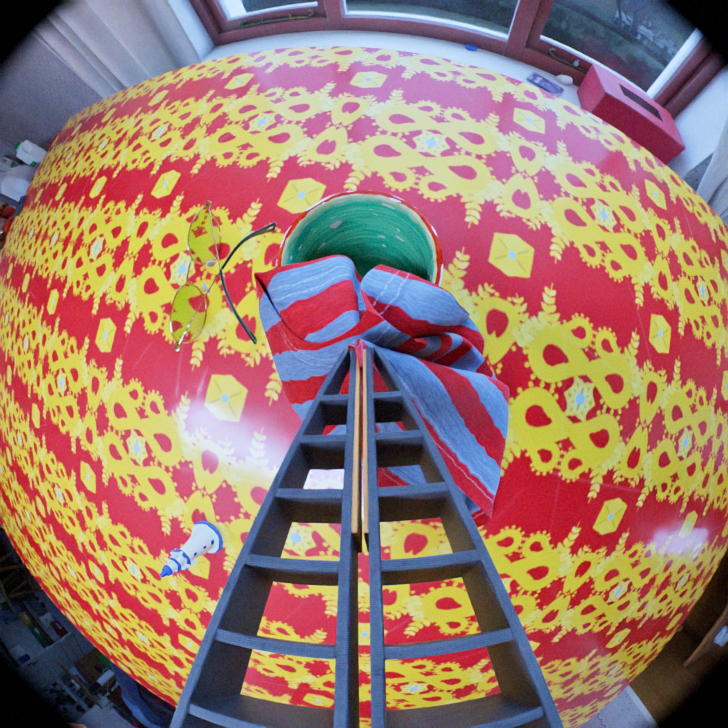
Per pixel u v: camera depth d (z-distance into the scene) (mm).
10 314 288
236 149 242
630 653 156
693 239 189
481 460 188
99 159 276
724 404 174
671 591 161
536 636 185
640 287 198
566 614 184
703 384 182
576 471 197
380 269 133
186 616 221
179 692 216
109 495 236
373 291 124
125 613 230
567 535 193
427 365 139
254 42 475
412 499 54
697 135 207
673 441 185
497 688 181
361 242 189
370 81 234
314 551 213
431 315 129
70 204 276
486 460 189
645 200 199
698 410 181
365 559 209
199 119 253
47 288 268
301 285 134
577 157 209
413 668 196
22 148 365
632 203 201
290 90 243
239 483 222
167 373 233
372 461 60
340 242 181
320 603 210
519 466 203
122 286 246
